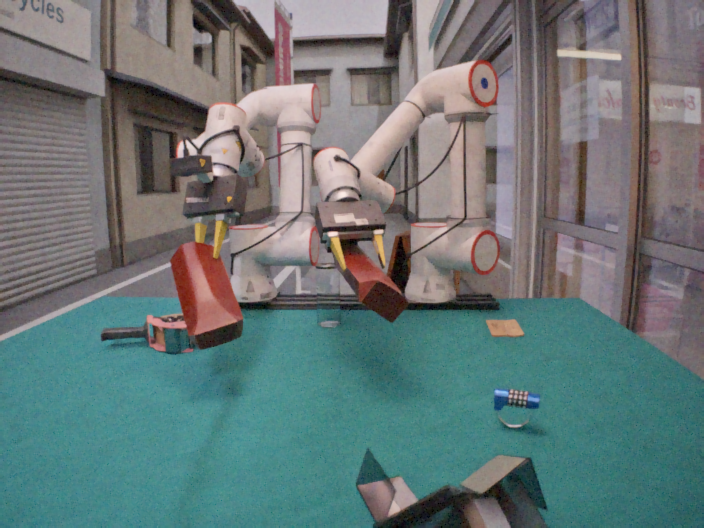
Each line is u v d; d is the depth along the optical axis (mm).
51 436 632
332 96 15513
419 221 9654
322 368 916
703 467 508
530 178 2779
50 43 4498
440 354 975
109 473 554
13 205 4157
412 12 9864
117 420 696
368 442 643
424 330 1138
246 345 1053
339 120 15644
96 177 5696
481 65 1087
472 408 732
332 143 15793
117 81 6101
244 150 945
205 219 915
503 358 938
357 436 660
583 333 1067
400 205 15967
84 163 5397
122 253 6380
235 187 878
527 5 2593
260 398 786
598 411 691
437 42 4471
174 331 985
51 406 729
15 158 4162
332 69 15351
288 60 3377
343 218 871
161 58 7474
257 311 1337
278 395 797
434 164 9439
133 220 6715
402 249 2179
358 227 868
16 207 4207
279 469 579
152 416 714
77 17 4941
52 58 4291
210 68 10442
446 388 810
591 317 1191
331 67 15341
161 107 7580
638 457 554
